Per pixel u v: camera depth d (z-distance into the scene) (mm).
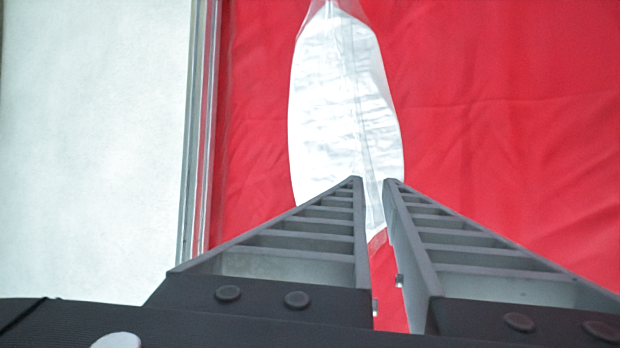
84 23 1517
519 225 483
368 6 612
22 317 52
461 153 524
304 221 106
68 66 1563
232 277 75
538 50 490
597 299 76
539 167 479
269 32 714
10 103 1844
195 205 691
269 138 704
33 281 1596
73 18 1569
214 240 751
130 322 51
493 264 92
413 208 124
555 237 458
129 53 1333
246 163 709
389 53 597
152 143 1229
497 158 489
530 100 490
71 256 1448
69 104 1537
